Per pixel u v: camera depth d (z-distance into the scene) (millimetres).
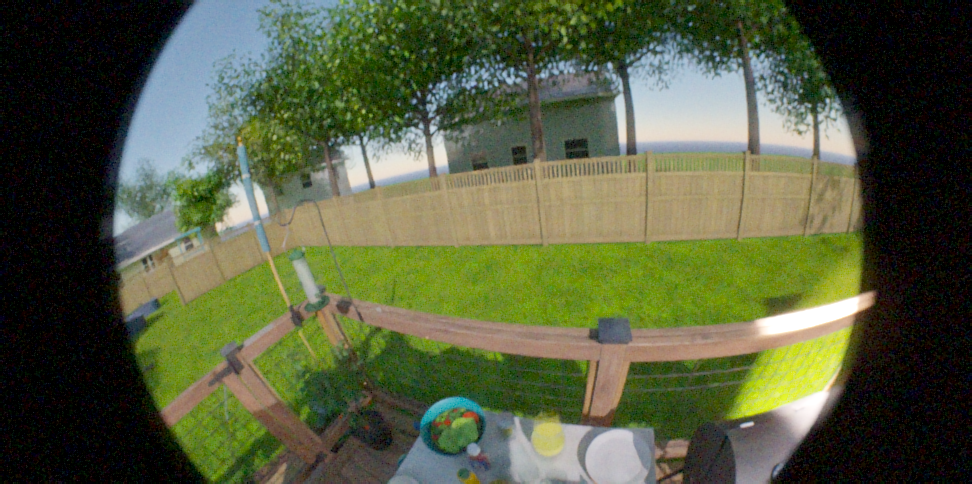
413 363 2714
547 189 5118
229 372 749
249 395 819
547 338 838
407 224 6831
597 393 837
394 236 7192
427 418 866
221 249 6492
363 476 1082
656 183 4236
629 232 4782
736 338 551
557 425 753
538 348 849
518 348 883
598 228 5011
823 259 1998
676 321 2450
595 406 870
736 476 224
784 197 3010
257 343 958
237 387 767
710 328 642
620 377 788
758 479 173
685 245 4111
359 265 6204
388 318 1119
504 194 5502
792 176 2772
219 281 6299
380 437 1273
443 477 666
